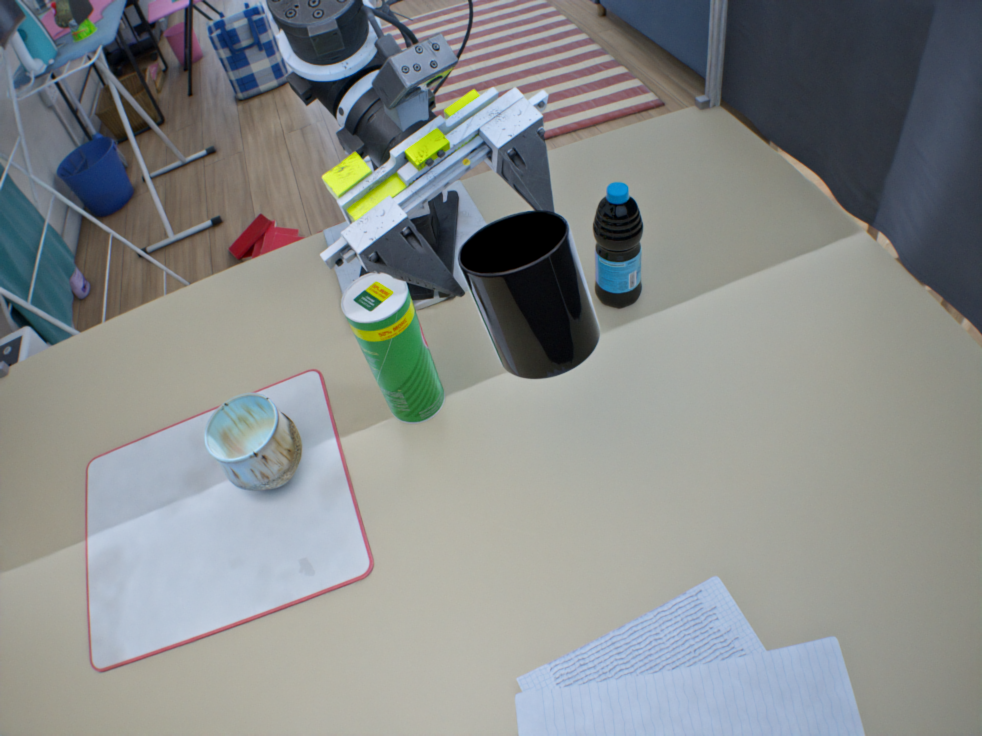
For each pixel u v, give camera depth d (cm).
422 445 72.6
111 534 70.8
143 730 56.9
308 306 88.7
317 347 83.8
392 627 60.8
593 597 59.8
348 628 61.2
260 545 67.5
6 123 215.5
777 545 59.7
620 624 57.9
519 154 45.2
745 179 91.6
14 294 144.5
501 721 54.2
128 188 263.8
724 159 95.0
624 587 59.9
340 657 59.6
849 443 64.7
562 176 97.5
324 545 66.6
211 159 273.0
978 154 59.5
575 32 291.0
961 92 58.4
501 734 53.5
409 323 63.3
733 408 69.5
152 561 68.0
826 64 77.9
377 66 45.3
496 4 324.6
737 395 70.3
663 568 60.4
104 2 187.2
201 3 421.9
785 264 80.7
